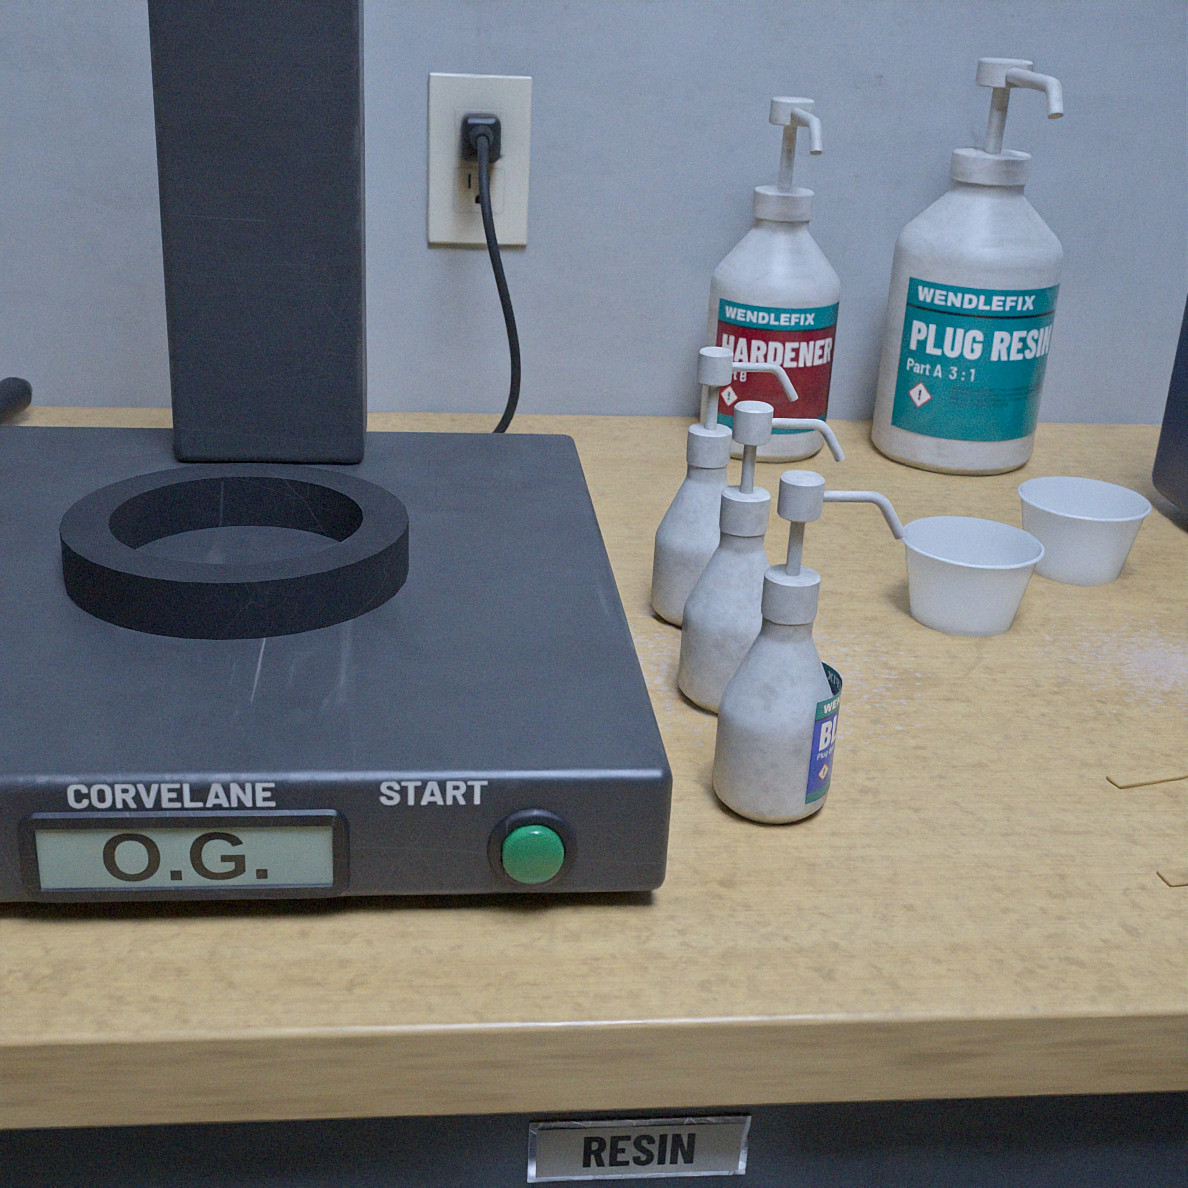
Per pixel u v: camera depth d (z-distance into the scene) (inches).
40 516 29.37
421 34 41.09
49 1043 19.45
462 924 22.02
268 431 32.38
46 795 20.71
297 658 24.28
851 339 45.55
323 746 21.74
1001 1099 22.63
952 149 43.66
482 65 41.55
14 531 28.61
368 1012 20.16
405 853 21.61
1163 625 33.07
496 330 44.40
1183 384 38.36
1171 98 43.70
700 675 28.01
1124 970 21.76
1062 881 23.77
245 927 21.72
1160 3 42.65
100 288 42.85
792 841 24.46
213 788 20.89
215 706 22.69
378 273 43.44
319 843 21.36
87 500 27.48
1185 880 23.81
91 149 41.41
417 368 44.61
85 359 43.58
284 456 32.64
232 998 20.29
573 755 21.84
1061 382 46.72
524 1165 22.24
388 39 41.06
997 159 39.55
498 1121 21.88
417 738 22.08
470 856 21.73
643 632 31.49
